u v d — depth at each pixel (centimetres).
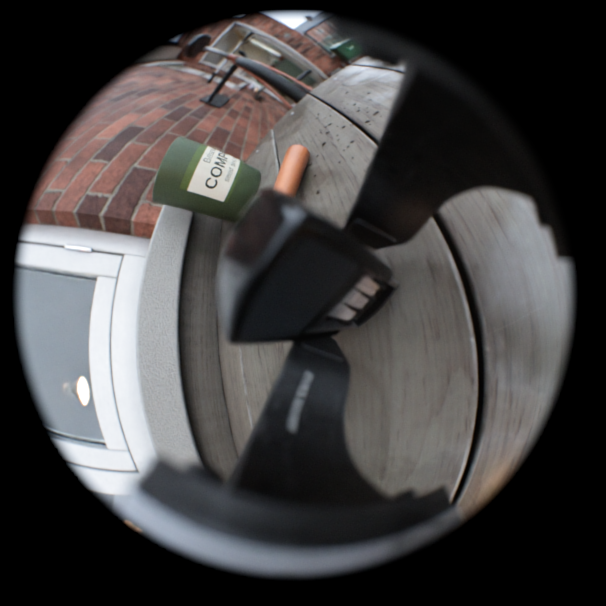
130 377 17.1
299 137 14.8
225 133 44.3
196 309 23.2
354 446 7.2
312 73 121.0
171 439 12.4
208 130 38.2
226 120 47.6
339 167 10.3
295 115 16.7
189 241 24.9
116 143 13.7
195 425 16.8
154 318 16.8
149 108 18.9
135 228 21.5
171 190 14.1
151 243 18.4
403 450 5.1
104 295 17.1
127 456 9.6
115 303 18.4
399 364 6.7
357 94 8.5
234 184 17.8
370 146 8.3
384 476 5.2
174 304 19.3
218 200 18.2
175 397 15.4
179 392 16.0
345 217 9.8
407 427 5.5
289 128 17.1
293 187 11.9
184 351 20.0
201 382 20.1
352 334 8.8
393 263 7.5
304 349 5.2
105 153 12.0
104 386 12.8
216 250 28.5
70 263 11.3
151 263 17.9
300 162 11.8
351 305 6.3
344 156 10.0
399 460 5.0
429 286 6.1
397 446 5.5
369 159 8.4
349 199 9.6
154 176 23.2
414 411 5.5
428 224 6.1
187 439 13.8
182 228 22.5
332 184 10.7
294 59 89.1
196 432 16.3
